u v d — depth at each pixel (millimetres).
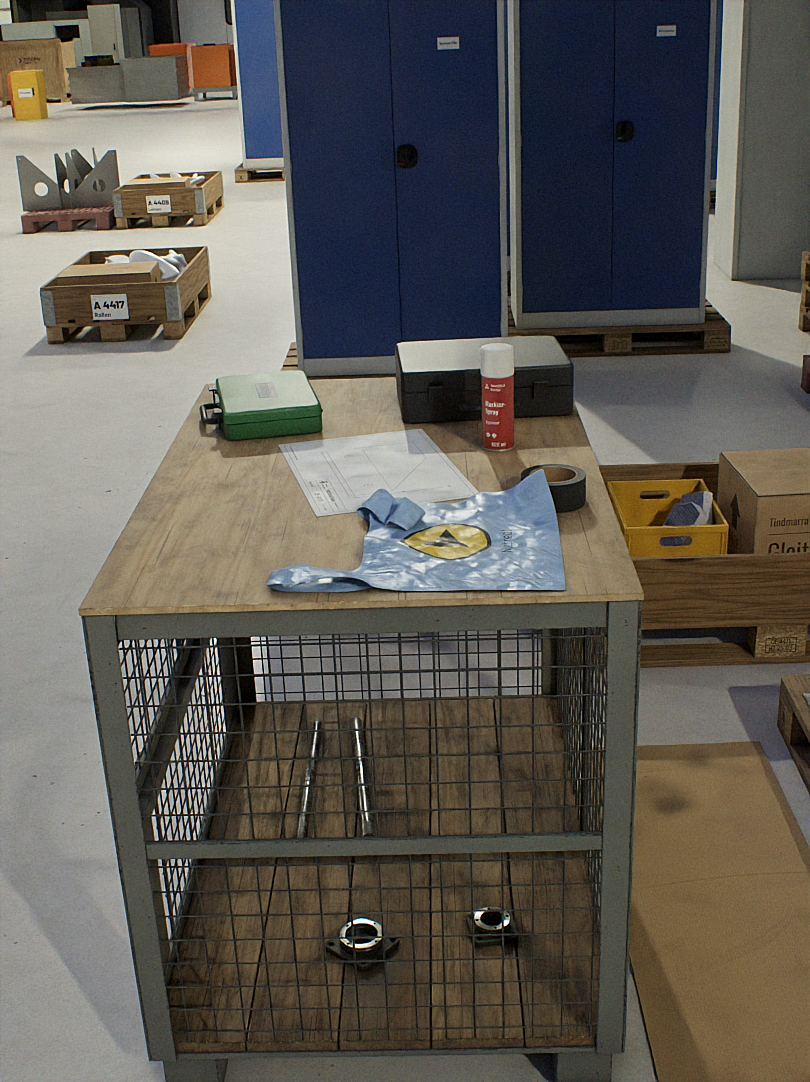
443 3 5693
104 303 7688
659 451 5565
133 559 2144
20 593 4460
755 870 2899
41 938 2785
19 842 3115
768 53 8191
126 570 2103
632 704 2021
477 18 5714
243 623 1985
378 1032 2309
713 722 3506
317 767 3126
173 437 6006
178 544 2196
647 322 7038
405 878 2717
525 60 6547
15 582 4548
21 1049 2482
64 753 3486
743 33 8139
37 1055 2466
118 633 1995
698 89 6584
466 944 2519
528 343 2908
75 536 4924
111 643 1996
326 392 3009
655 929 2731
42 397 6723
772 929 2713
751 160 8441
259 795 3024
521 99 6619
